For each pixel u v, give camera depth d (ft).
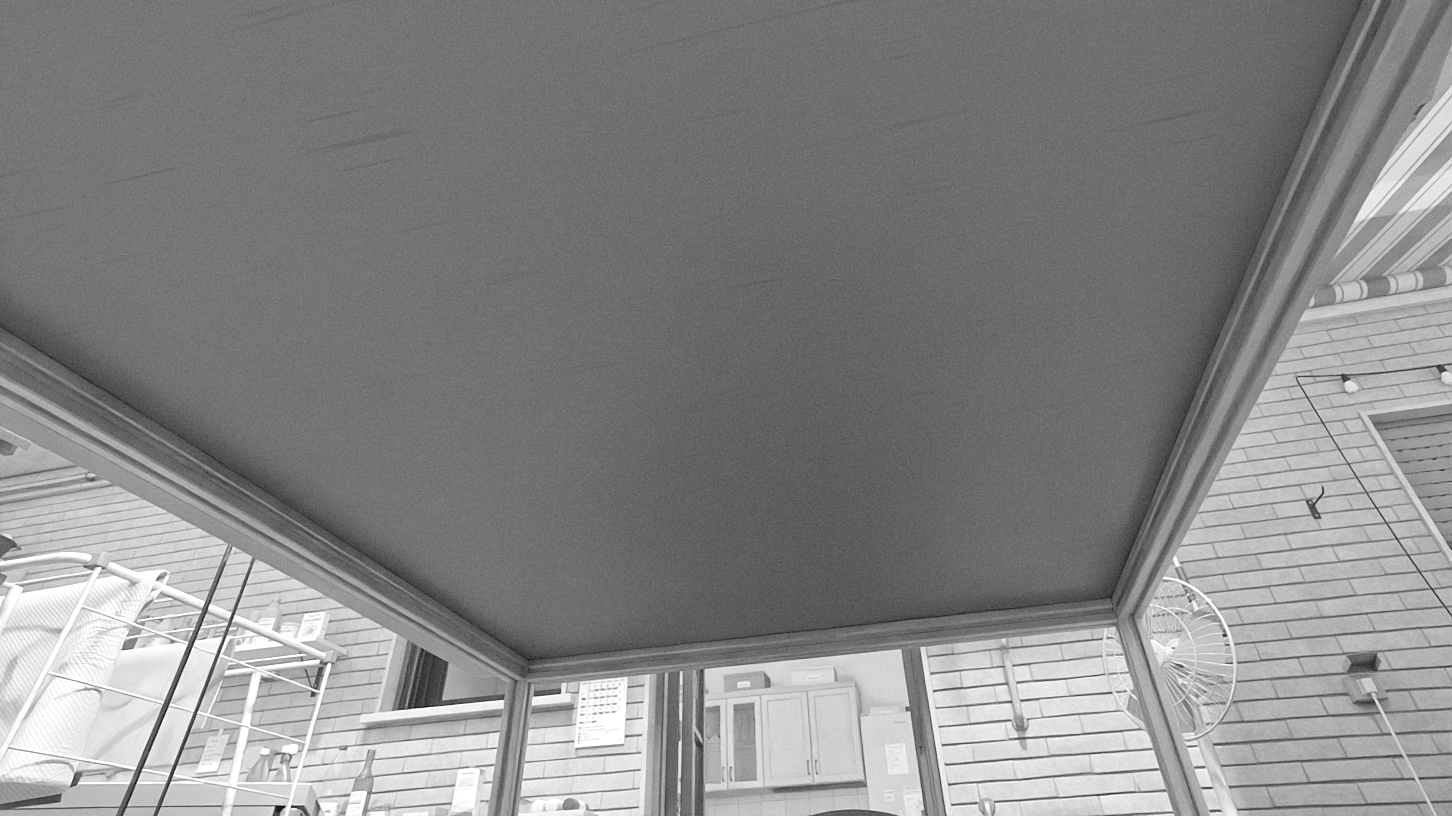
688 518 2.686
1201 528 10.118
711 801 21.501
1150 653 3.289
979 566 3.116
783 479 2.487
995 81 1.366
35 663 3.894
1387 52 1.242
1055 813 8.715
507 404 2.103
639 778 9.938
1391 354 10.855
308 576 2.784
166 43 1.263
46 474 15.937
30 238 1.584
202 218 1.553
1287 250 1.593
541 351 1.926
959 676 9.757
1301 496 10.047
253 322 1.804
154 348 1.868
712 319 1.852
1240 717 8.845
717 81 1.348
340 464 2.325
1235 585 9.624
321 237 1.602
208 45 1.267
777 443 2.311
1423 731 8.432
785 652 3.628
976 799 8.961
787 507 2.644
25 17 1.228
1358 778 8.312
